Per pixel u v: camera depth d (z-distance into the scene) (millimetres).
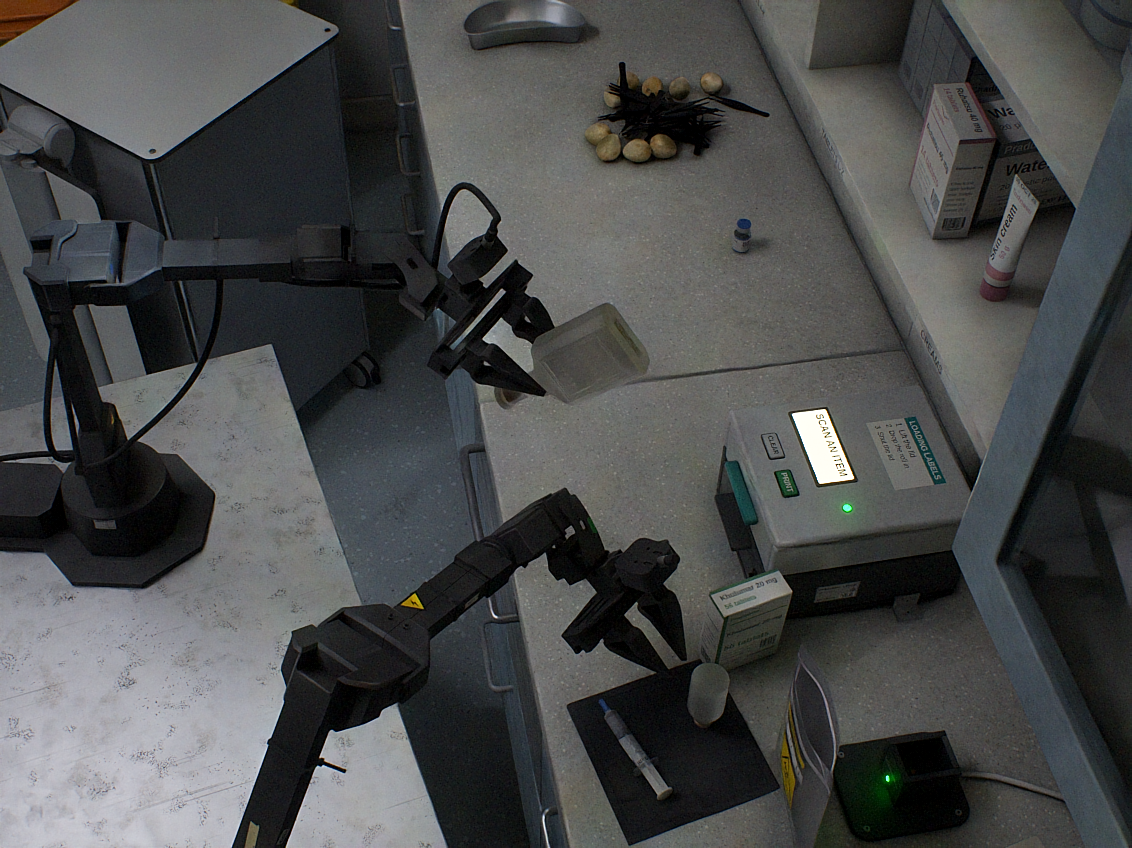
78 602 1703
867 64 1566
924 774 1463
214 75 2374
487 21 2427
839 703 1586
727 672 1610
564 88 2326
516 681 2129
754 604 1525
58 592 1712
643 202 2142
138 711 1608
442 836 1517
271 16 2490
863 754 1536
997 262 1290
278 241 1489
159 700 1618
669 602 1500
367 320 3239
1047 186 1379
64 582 1721
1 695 1618
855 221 2078
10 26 2928
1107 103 1090
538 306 1501
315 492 1819
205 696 1623
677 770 1528
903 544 1577
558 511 1461
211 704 1616
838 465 1604
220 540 1767
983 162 1311
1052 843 1481
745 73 2363
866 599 1649
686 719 1568
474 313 1498
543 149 2221
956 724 1571
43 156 2328
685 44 2414
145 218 2380
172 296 2500
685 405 1874
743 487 1616
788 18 1623
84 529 1704
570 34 2392
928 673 1613
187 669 1645
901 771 1464
